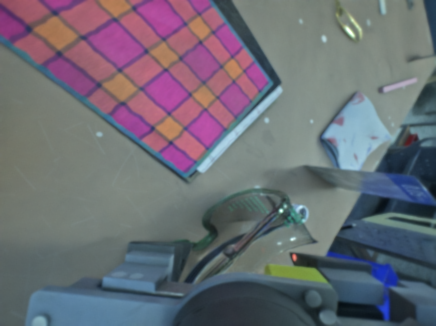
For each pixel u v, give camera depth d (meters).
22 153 0.145
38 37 0.142
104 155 0.171
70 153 0.159
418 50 0.565
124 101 0.170
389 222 1.088
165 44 0.186
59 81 0.153
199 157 0.207
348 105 0.360
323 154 0.339
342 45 0.361
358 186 0.310
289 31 0.287
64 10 0.147
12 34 0.138
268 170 0.273
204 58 0.207
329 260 0.116
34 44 0.143
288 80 0.289
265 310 0.065
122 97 0.169
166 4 0.185
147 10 0.177
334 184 0.349
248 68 0.238
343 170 0.269
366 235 1.312
